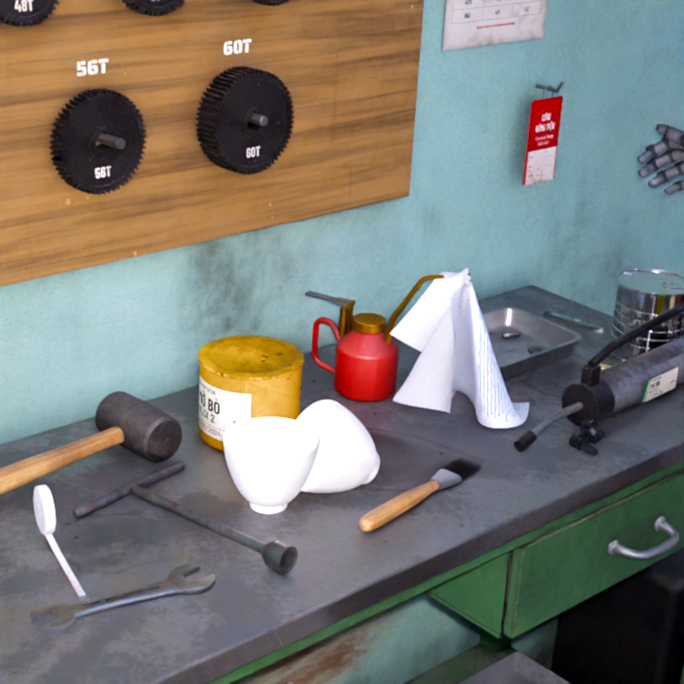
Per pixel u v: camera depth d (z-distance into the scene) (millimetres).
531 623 1706
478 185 2085
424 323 1776
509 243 2179
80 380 1704
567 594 1741
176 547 1463
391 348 1803
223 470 1621
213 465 1631
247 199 1763
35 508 1478
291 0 1707
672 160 1997
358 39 1801
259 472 1482
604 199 2310
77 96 1549
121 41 1564
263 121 1667
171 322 1771
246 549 1467
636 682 2458
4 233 1543
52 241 1588
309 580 1419
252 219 1779
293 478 1498
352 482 1556
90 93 1539
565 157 2203
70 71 1532
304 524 1520
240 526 1509
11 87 1490
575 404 1760
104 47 1551
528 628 1705
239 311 1843
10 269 1563
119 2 1546
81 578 1400
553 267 2276
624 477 1688
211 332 1822
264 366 1647
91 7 1524
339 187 1864
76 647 1295
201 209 1718
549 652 2664
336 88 1803
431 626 2374
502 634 1704
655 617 2393
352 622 1469
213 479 1601
